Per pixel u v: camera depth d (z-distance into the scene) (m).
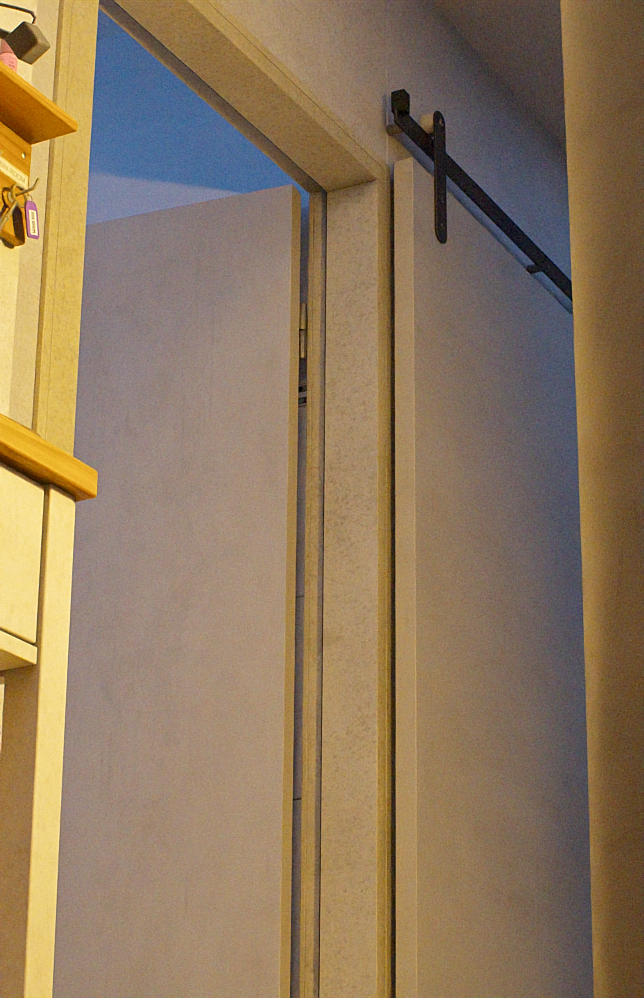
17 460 1.711
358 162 3.710
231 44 3.382
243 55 3.410
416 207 3.768
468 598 3.690
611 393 1.012
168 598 3.624
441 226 3.834
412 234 3.738
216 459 3.677
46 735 1.690
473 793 3.582
